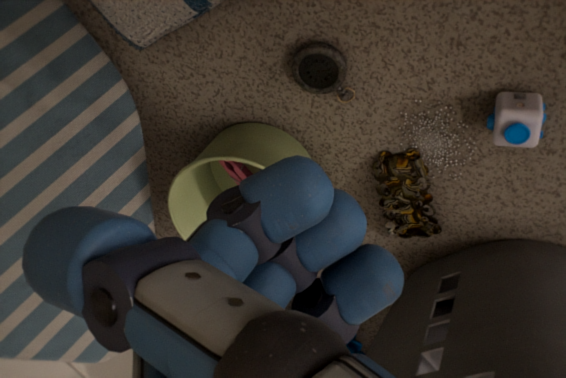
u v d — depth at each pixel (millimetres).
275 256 140
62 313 565
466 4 495
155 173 673
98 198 583
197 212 625
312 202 130
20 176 545
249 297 93
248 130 588
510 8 490
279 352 80
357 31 528
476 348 492
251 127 593
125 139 598
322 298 148
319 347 82
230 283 96
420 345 537
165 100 615
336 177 620
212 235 126
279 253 140
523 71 515
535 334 482
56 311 562
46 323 557
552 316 500
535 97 514
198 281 94
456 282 656
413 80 541
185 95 606
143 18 544
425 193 588
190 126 626
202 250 124
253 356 81
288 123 596
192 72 589
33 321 551
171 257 102
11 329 541
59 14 564
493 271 571
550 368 448
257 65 569
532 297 523
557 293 528
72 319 570
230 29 555
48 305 558
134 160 603
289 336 82
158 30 549
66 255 102
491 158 567
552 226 594
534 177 569
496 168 572
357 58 542
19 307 545
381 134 579
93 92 580
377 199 623
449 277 654
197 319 87
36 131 552
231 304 90
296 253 143
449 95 542
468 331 516
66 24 567
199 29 562
